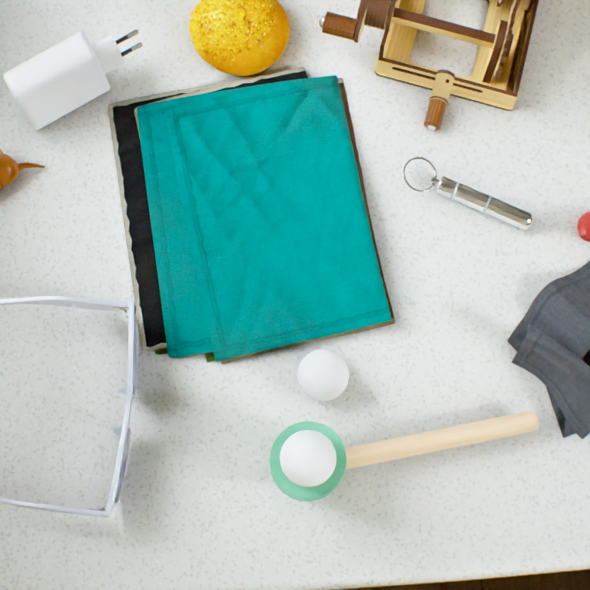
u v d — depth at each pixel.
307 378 0.674
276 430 0.697
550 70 0.759
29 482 0.690
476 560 0.673
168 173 0.736
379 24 0.722
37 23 0.776
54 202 0.739
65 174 0.745
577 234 0.727
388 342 0.710
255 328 0.705
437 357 0.707
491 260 0.723
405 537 0.677
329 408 0.700
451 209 0.733
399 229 0.730
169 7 0.777
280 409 0.700
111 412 0.701
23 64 0.698
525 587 1.375
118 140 0.749
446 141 0.746
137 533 0.681
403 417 0.697
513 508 0.681
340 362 0.678
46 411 0.702
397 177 0.739
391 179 0.739
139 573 0.674
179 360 0.710
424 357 0.707
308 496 0.628
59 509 0.646
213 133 0.741
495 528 0.678
